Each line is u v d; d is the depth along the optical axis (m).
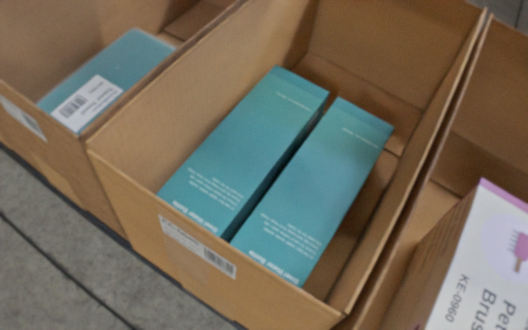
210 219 0.407
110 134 0.314
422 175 0.328
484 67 0.507
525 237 0.347
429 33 0.527
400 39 0.561
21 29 0.428
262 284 0.281
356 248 0.437
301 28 0.588
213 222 0.405
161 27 0.671
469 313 0.304
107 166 0.292
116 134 0.321
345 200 0.434
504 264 0.331
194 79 0.389
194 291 0.435
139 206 0.315
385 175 0.560
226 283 0.333
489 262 0.331
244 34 0.434
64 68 0.524
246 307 0.358
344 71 0.658
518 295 0.316
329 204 0.429
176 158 0.446
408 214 0.290
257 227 0.407
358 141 0.478
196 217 0.406
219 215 0.410
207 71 0.404
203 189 0.424
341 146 0.472
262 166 0.447
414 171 0.311
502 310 0.307
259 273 0.268
